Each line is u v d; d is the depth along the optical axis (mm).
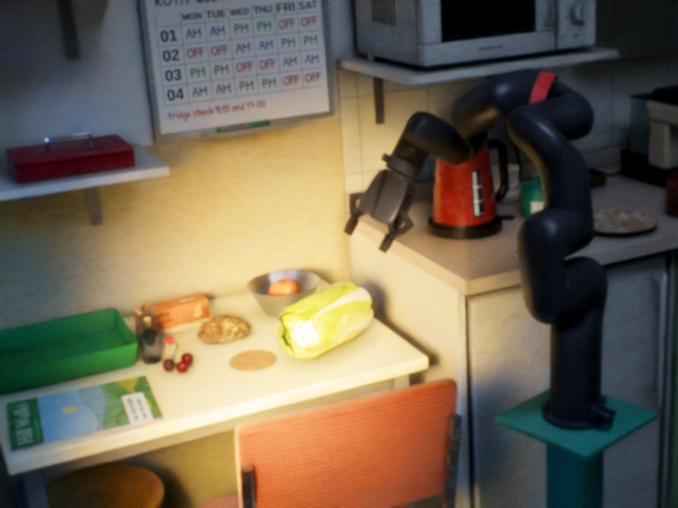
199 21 2364
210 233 2523
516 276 2176
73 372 2142
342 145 2612
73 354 2274
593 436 1862
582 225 1783
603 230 2372
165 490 2655
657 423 2524
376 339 2263
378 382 2185
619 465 2506
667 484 2592
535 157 1788
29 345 2327
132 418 1956
